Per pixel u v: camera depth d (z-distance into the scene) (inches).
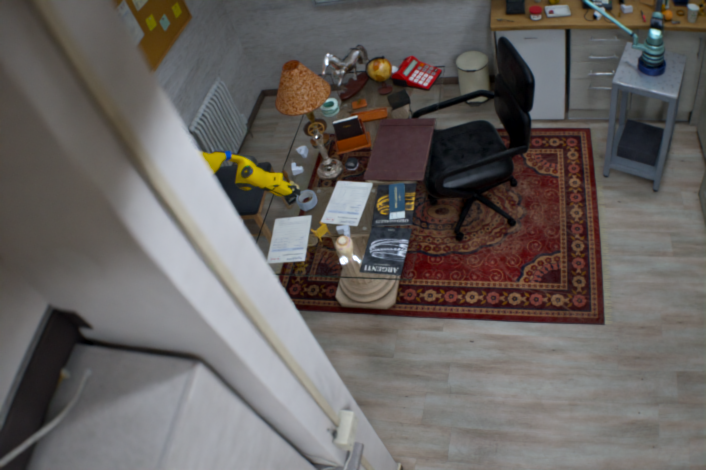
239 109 187.88
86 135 31.43
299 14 172.76
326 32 176.77
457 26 165.27
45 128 28.66
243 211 143.99
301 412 63.60
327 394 71.66
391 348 131.86
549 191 147.48
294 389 61.68
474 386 121.29
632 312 121.57
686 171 140.34
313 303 144.46
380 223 115.48
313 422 67.14
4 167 32.68
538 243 138.74
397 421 120.80
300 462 70.86
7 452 43.49
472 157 131.96
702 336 113.27
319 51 183.67
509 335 126.40
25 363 47.30
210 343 48.94
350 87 144.35
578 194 144.56
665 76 118.17
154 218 38.19
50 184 33.22
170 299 43.18
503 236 142.59
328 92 128.59
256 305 53.05
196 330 47.18
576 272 131.21
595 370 116.10
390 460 104.98
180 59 153.87
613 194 142.05
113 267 40.80
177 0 149.31
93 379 50.86
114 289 44.07
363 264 110.37
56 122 29.01
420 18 165.70
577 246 135.36
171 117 39.59
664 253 128.02
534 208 145.39
